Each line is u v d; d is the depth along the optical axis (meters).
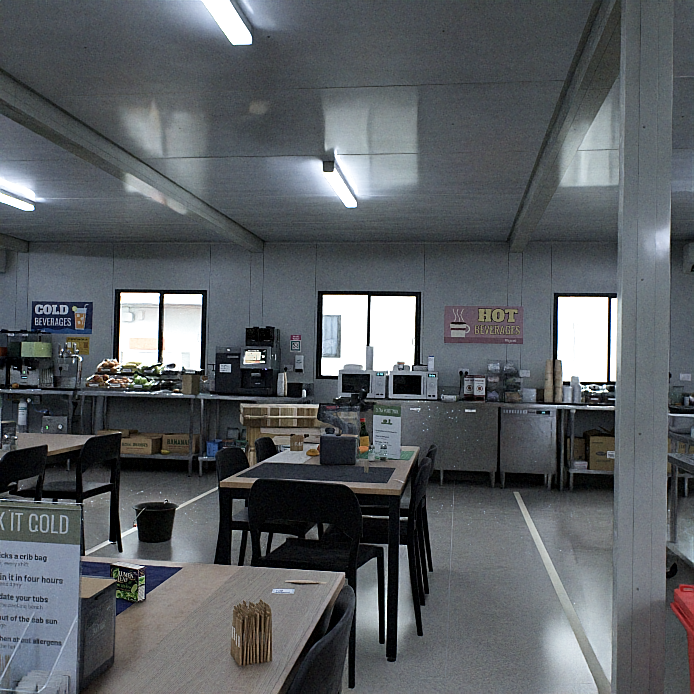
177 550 5.096
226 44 3.456
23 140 5.051
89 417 9.258
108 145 5.013
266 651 1.338
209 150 5.193
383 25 3.228
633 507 2.470
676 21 3.132
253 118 4.492
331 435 4.069
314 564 3.103
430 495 7.506
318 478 3.521
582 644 3.508
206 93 4.094
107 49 3.540
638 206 2.489
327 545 3.423
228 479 3.436
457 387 8.609
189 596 1.709
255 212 7.289
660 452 2.462
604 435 7.985
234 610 1.362
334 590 1.779
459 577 4.591
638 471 2.469
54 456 4.408
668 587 4.477
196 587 1.779
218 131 4.760
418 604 3.583
